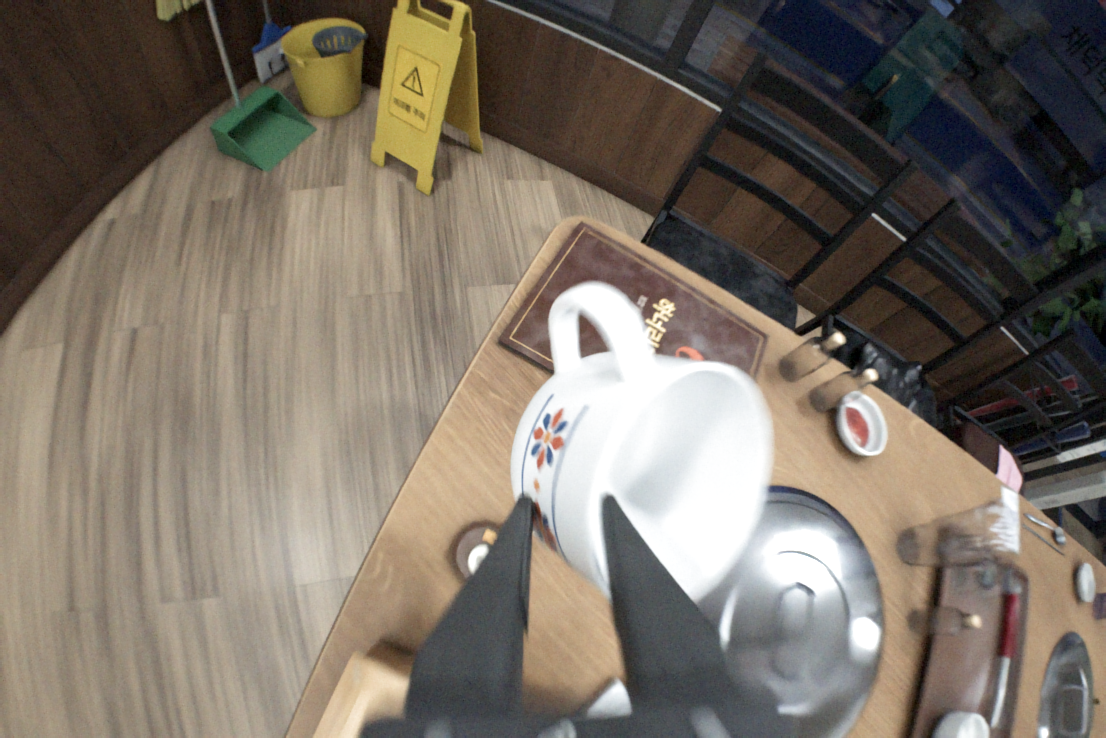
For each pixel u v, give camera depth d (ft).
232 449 3.123
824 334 3.773
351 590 1.183
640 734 0.251
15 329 2.551
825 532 1.715
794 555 1.637
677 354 1.778
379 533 1.264
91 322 2.908
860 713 1.522
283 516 3.115
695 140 4.293
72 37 1.894
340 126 4.441
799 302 5.662
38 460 2.407
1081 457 4.468
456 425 1.448
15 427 2.369
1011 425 4.767
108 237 3.160
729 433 0.693
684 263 3.205
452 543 1.324
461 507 1.368
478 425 1.471
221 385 3.236
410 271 4.141
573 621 1.356
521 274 4.512
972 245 2.873
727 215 4.975
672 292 1.877
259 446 3.211
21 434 2.383
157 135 3.417
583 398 0.534
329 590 3.060
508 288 4.412
